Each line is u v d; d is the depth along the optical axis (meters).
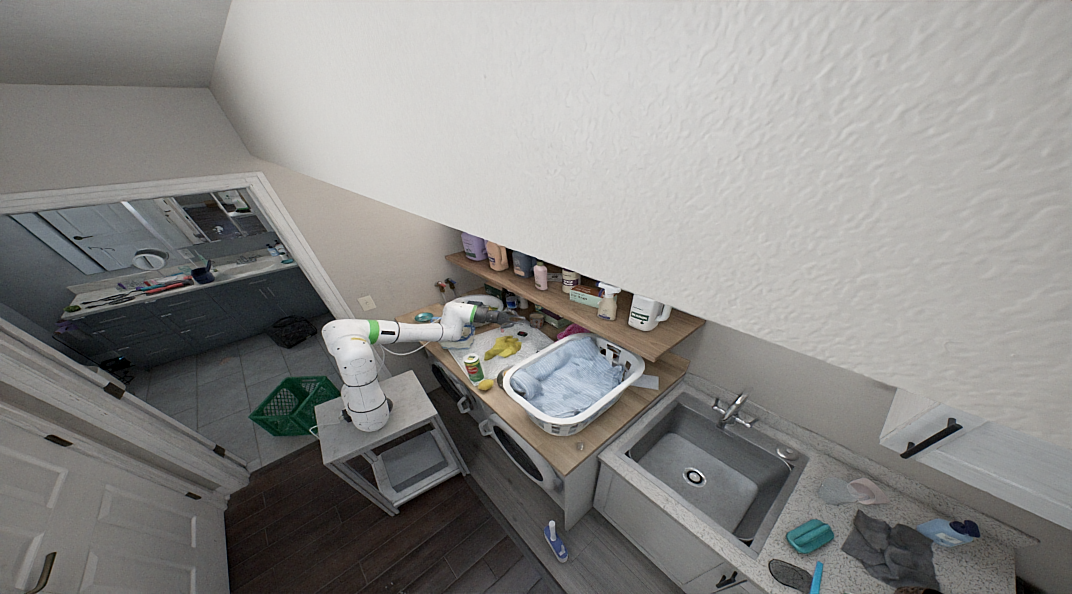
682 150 0.106
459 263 1.880
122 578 1.106
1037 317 0.071
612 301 1.229
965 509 0.946
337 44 0.243
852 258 0.089
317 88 0.324
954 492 0.958
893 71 0.068
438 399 2.475
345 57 0.245
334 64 0.266
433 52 0.170
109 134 1.001
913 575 0.854
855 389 1.008
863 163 0.078
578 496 1.387
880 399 0.972
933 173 0.071
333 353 1.044
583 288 1.412
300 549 1.618
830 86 0.075
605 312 1.268
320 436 1.347
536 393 1.194
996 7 0.056
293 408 2.394
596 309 1.370
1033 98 0.058
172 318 2.789
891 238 0.081
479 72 0.153
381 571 1.527
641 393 1.376
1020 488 0.597
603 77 0.112
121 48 0.563
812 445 1.203
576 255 0.171
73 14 0.402
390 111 0.238
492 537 1.637
